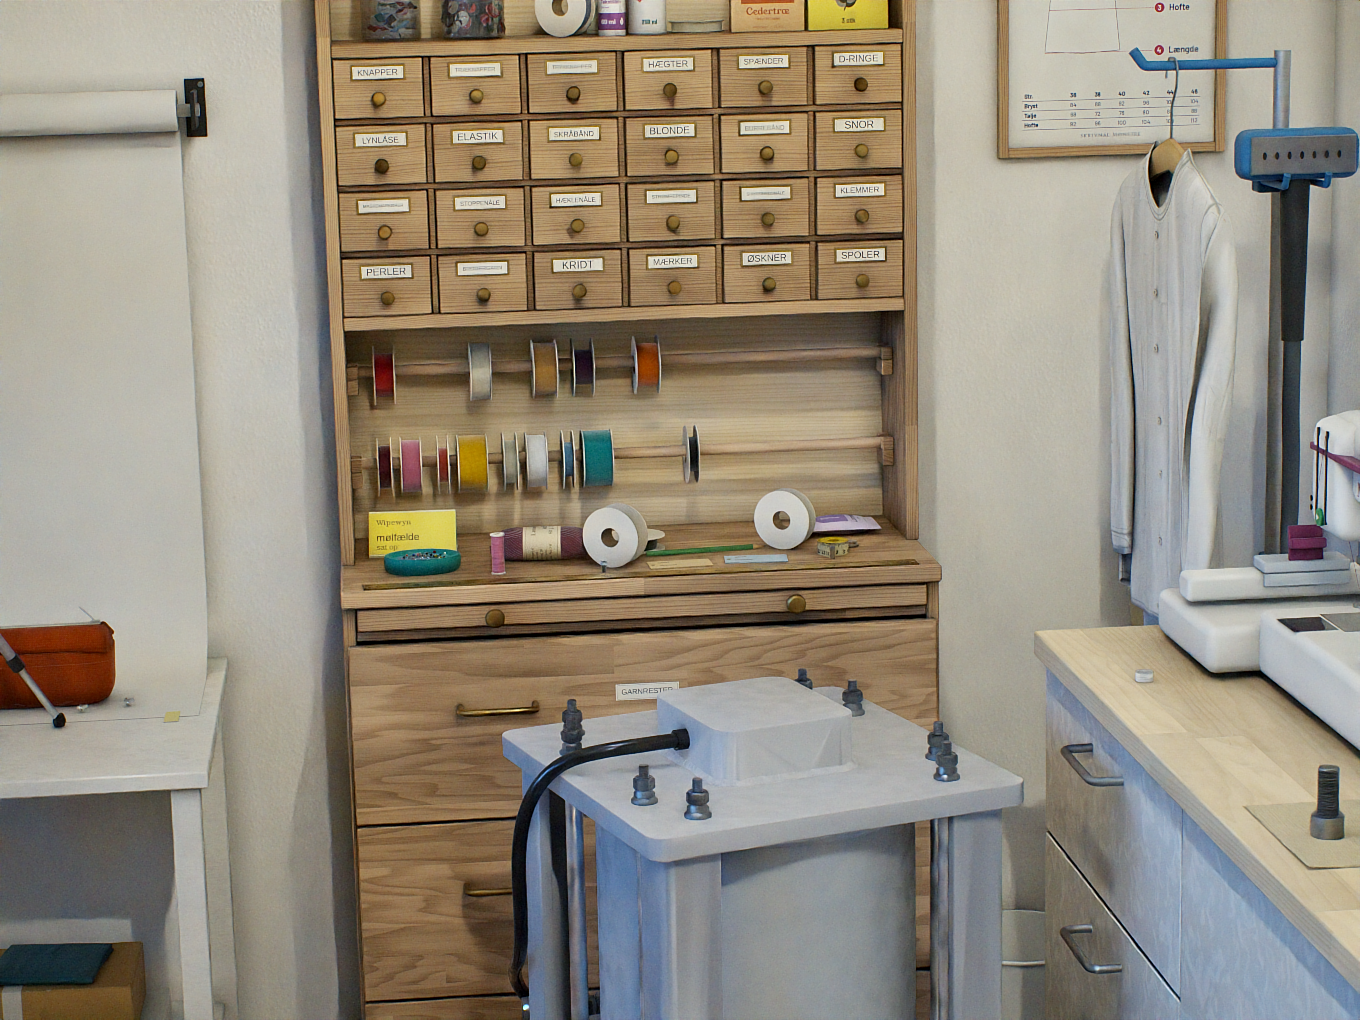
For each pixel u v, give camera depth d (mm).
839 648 3805
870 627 3804
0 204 3894
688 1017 2857
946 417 4125
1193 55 4052
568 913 3125
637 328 4033
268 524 4050
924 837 3871
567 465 3967
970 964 2983
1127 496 3733
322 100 3746
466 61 3757
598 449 3956
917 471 3931
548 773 3006
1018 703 4223
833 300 3872
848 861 2938
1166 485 3593
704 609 3776
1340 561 3193
